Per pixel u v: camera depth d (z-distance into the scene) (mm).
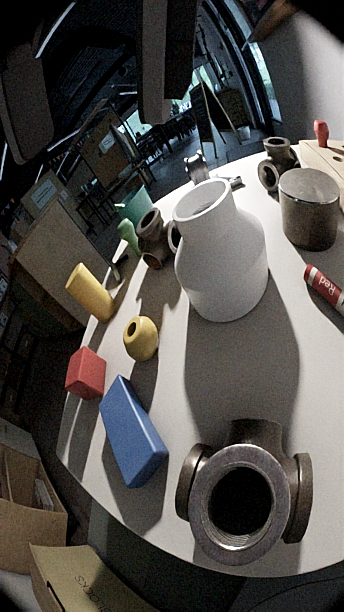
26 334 2774
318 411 82
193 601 231
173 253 231
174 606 230
